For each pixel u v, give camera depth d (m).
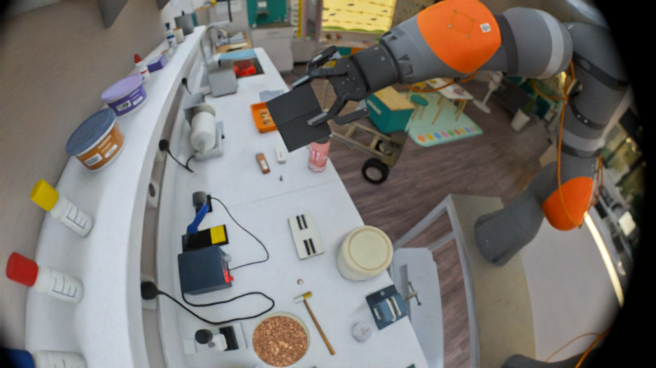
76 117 0.212
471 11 0.151
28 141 0.106
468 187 1.794
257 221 0.578
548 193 0.291
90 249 0.118
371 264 0.383
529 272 0.750
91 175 0.173
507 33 0.159
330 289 0.464
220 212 0.591
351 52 3.149
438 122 2.536
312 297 0.451
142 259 0.360
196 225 0.441
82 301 0.088
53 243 0.110
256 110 0.923
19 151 0.090
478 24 0.154
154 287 0.293
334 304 0.439
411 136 2.266
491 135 2.514
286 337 0.293
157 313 0.327
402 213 1.604
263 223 0.575
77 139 0.146
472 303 0.449
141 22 0.434
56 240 0.114
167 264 0.448
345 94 0.295
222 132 0.822
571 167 0.200
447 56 0.202
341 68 0.286
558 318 0.412
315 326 0.405
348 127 2.301
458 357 0.820
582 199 0.176
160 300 0.351
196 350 0.261
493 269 0.493
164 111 0.268
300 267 0.499
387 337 0.378
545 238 0.653
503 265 0.489
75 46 0.175
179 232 0.540
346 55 3.179
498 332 0.346
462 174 1.910
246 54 1.490
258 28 2.400
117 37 0.316
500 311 0.391
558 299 0.462
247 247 0.528
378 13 2.875
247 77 1.183
